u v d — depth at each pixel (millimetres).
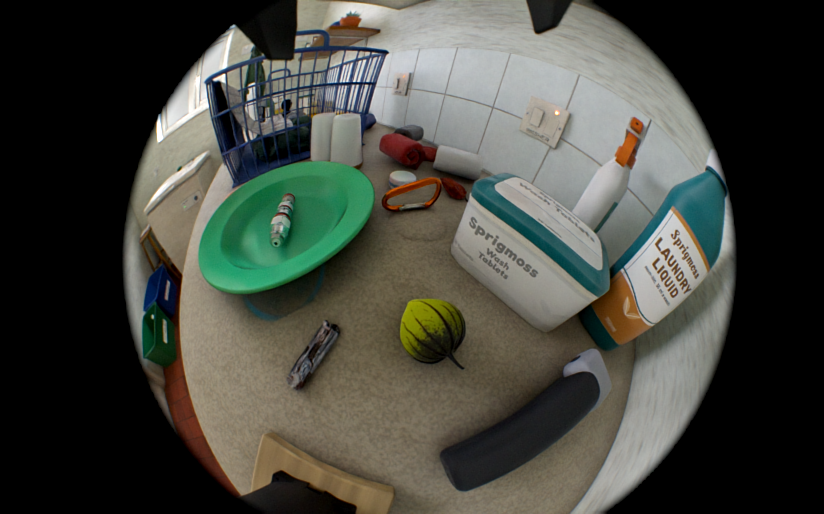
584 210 194
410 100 457
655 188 141
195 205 532
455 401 114
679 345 66
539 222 128
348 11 305
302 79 853
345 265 171
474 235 167
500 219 140
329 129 248
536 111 244
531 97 238
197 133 394
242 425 52
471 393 119
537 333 162
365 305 151
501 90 276
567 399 87
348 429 85
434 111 424
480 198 145
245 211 169
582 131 211
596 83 131
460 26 213
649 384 86
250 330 105
